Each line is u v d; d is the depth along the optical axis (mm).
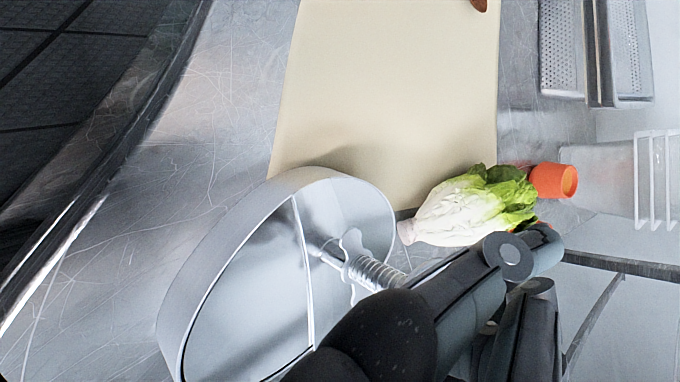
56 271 144
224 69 197
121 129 322
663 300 558
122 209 156
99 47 596
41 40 559
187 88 178
